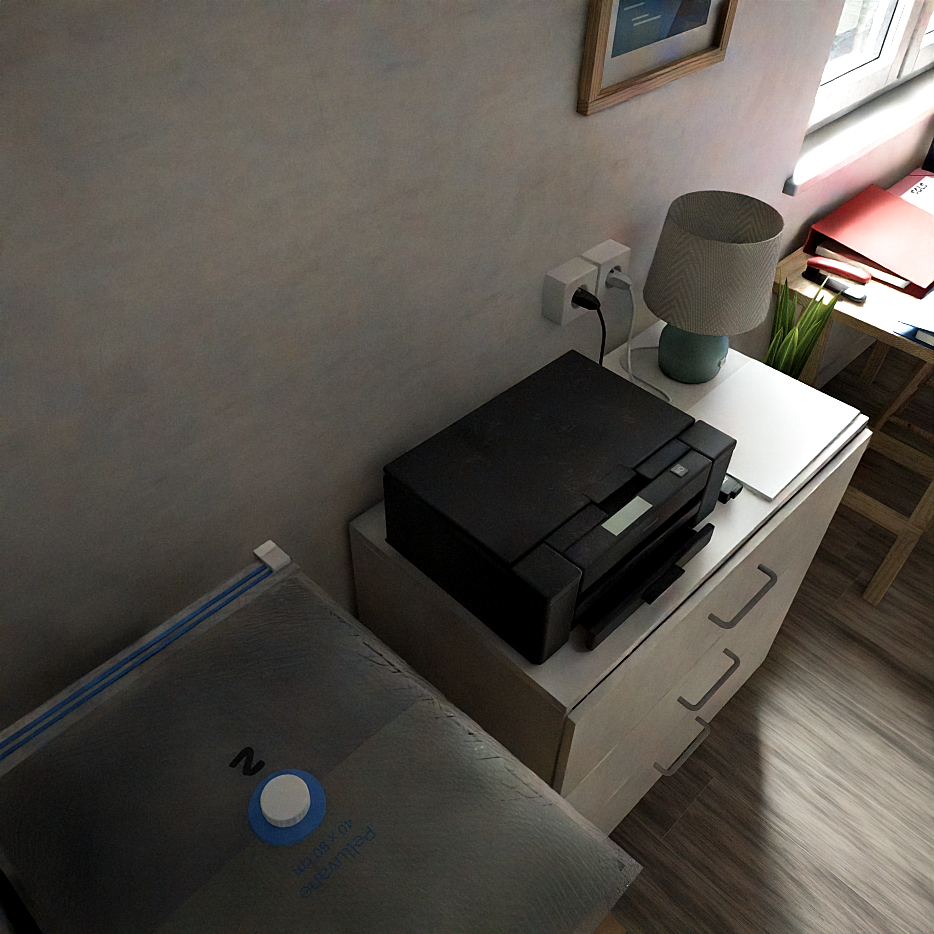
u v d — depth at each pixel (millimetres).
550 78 1081
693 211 1416
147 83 720
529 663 1074
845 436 1405
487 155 1071
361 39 850
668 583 1121
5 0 616
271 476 1091
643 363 1540
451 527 1059
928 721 1917
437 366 1226
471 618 1123
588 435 1170
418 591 1180
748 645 1664
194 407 940
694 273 1311
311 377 1050
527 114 1085
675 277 1337
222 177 818
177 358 890
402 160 972
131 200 764
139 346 849
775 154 1664
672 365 1480
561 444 1155
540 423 1186
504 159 1098
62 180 711
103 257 773
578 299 1316
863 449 1464
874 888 1652
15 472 822
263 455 1060
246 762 763
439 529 1077
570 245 1311
